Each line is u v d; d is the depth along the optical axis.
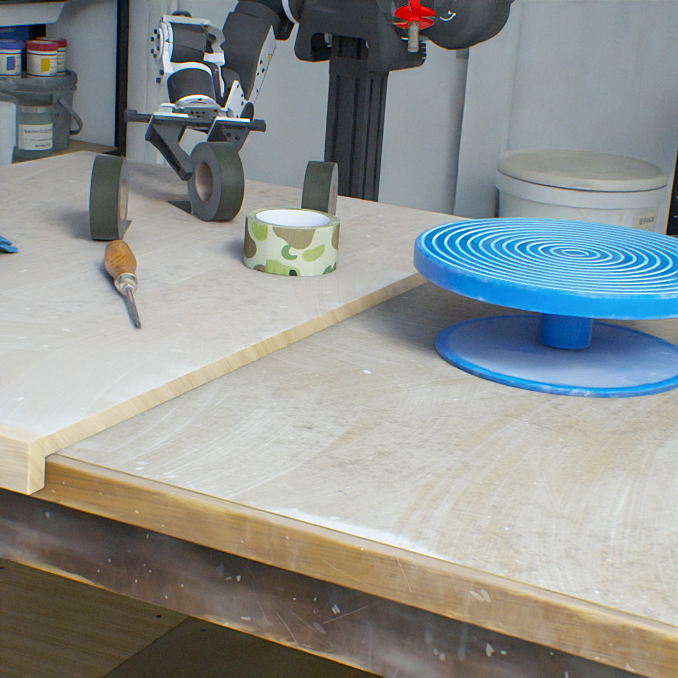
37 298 1.545
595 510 1.178
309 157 4.093
